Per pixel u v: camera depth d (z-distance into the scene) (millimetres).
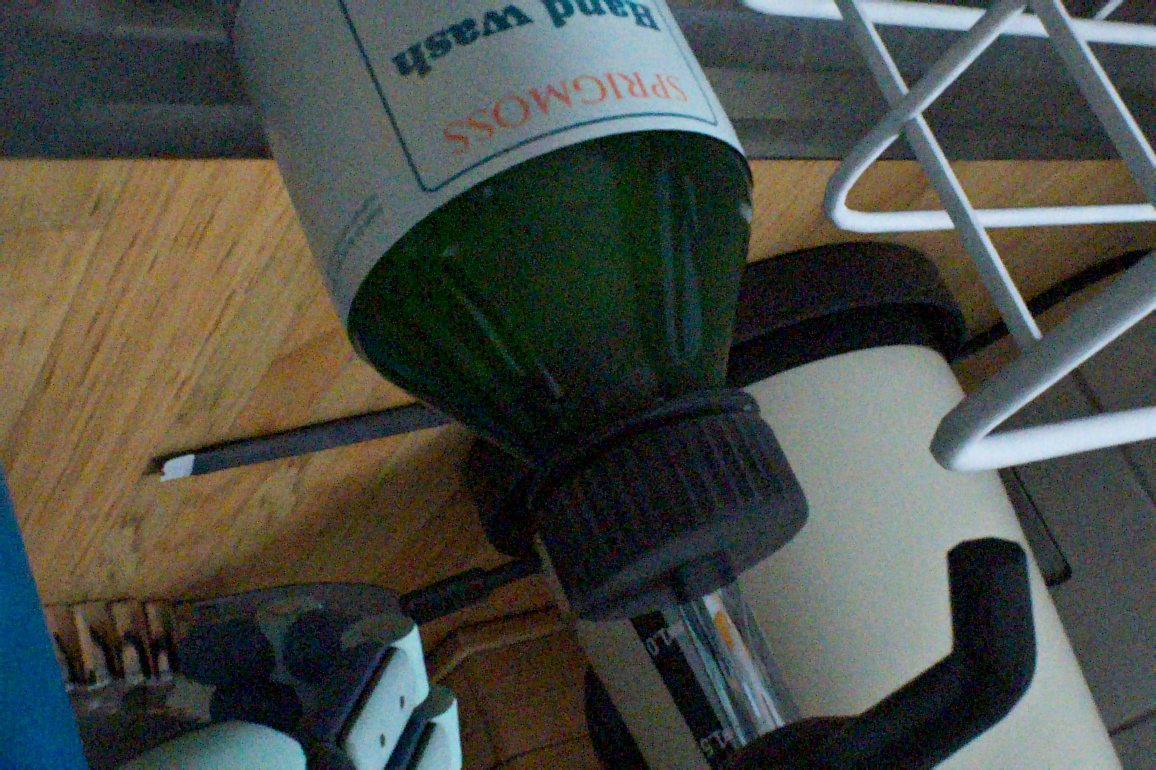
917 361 477
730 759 184
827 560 436
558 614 716
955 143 430
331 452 458
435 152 191
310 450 434
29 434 375
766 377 452
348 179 198
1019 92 421
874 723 155
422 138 192
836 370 457
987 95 414
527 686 693
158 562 480
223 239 333
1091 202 527
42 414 369
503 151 188
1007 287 232
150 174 302
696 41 338
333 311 381
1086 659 689
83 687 470
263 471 450
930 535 443
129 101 276
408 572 588
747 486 187
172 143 289
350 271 200
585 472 189
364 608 604
